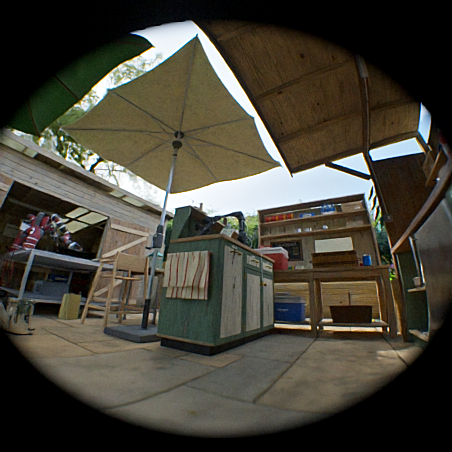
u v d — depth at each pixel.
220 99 1.883
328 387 0.738
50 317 2.076
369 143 1.979
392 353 1.154
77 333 1.511
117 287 3.792
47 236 5.494
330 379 0.827
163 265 7.090
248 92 1.547
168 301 1.482
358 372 0.883
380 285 2.307
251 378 0.872
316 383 0.793
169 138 2.712
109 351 1.148
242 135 2.351
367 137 1.903
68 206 4.671
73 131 2.336
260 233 3.263
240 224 2.053
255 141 2.375
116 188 4.031
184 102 2.053
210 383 0.801
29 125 1.873
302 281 2.801
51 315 2.227
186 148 2.836
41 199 4.287
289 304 2.338
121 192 4.120
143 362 1.016
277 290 3.530
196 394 0.690
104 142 2.521
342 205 2.774
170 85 1.782
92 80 1.398
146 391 0.679
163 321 1.437
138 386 0.716
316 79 1.420
